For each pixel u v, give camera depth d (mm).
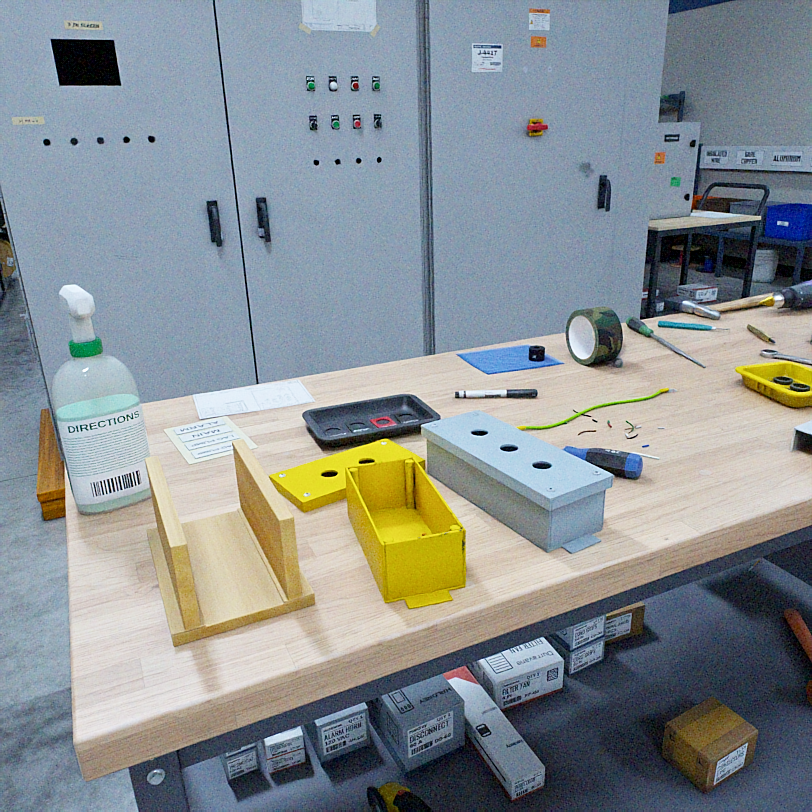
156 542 764
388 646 633
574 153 3095
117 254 2446
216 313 2657
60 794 1515
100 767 547
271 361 2810
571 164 3106
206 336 2668
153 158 2398
